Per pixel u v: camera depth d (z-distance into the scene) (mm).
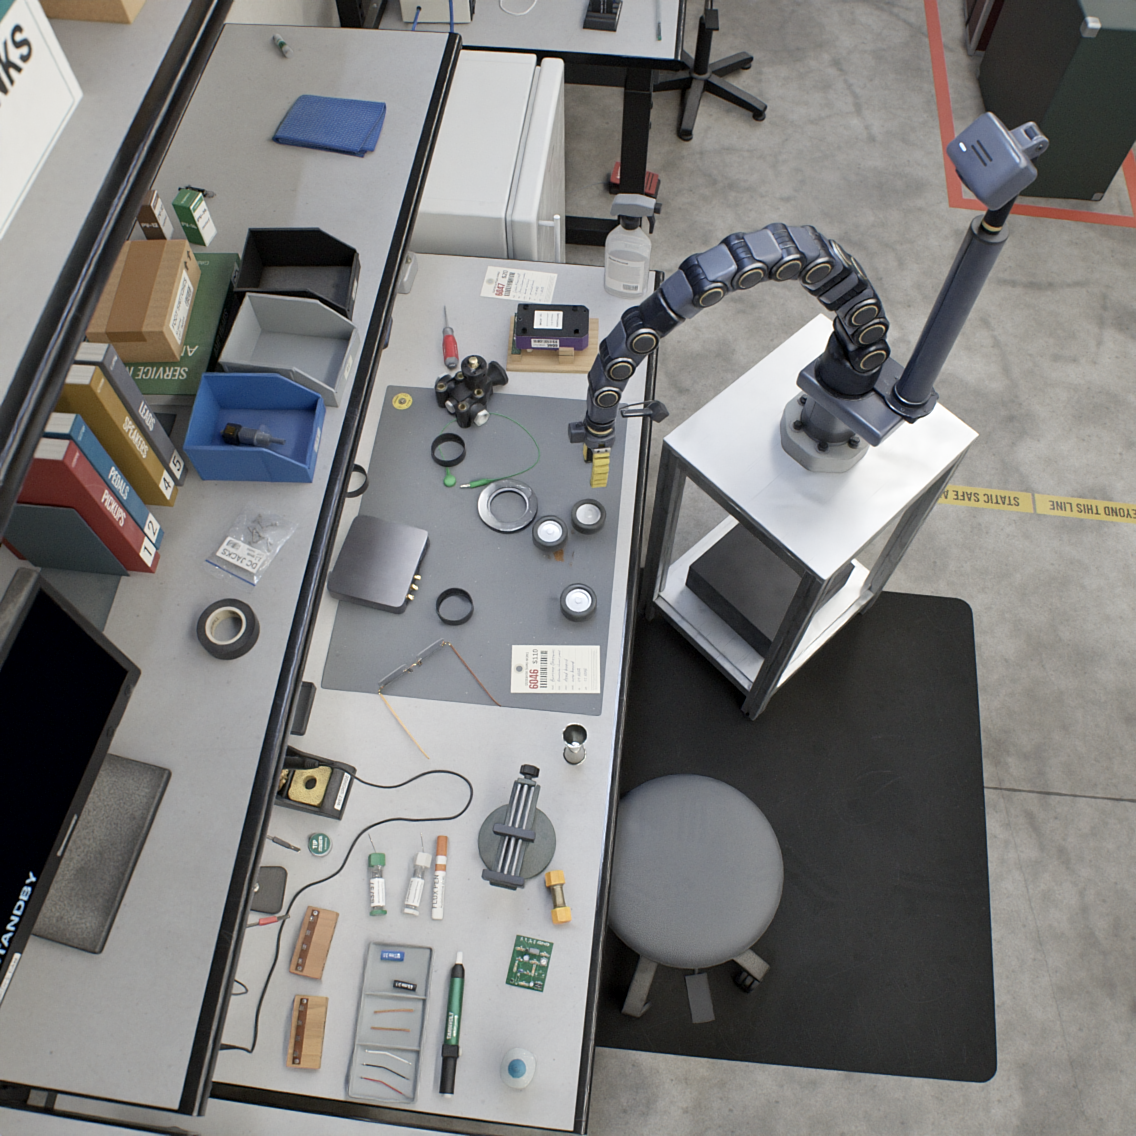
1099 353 2865
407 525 1720
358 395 1228
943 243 3057
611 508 1732
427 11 2306
